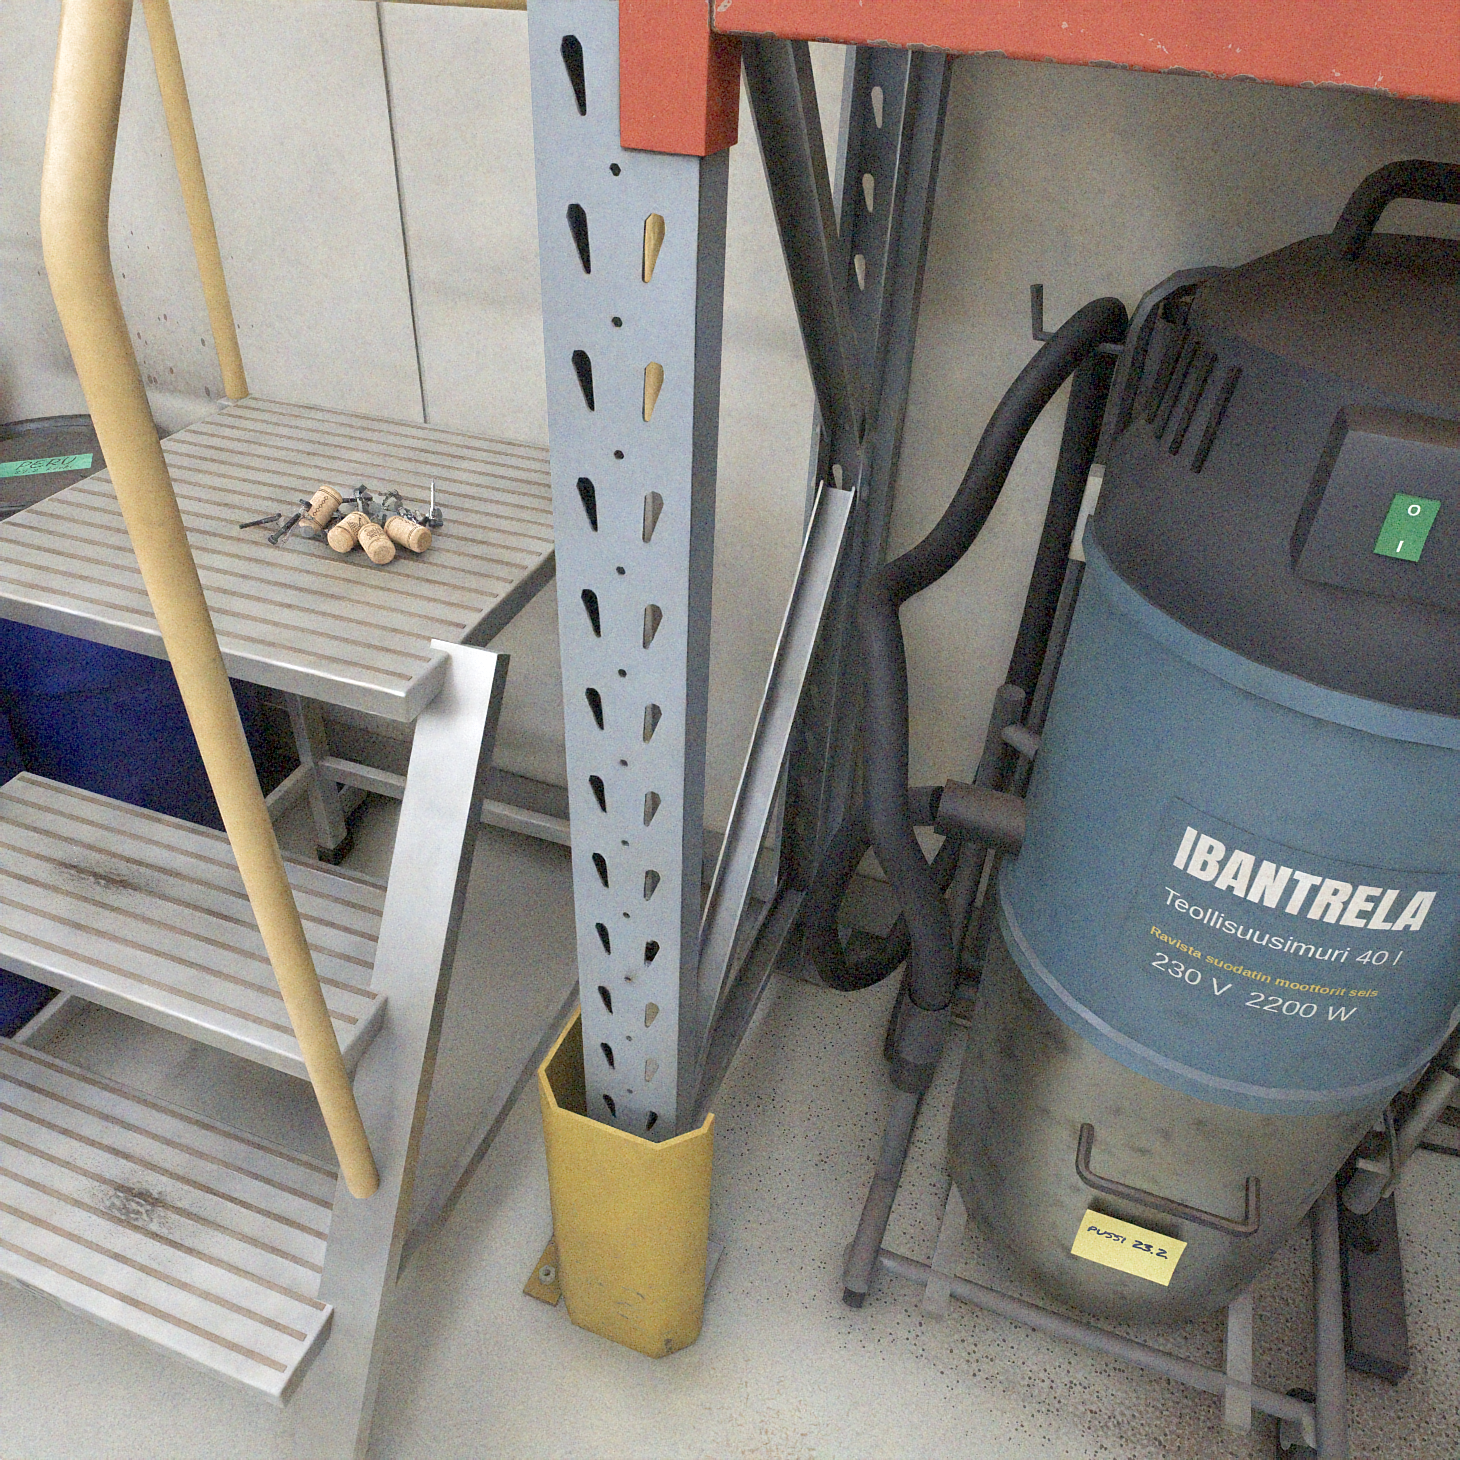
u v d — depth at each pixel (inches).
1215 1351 47.50
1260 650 26.77
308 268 55.31
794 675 46.89
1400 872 28.33
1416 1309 49.22
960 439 48.22
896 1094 44.42
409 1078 36.68
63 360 64.87
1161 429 29.32
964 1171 47.39
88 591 37.52
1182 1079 34.55
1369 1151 49.84
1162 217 40.76
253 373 60.27
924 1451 43.96
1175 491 28.39
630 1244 41.26
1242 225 39.97
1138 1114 36.65
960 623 53.17
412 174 50.53
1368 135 37.13
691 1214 40.30
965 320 45.38
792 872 64.05
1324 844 28.45
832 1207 52.33
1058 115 40.16
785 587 55.60
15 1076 44.70
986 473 40.12
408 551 40.67
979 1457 43.84
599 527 26.38
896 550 52.27
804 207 33.56
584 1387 45.40
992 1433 44.58
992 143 41.45
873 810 35.29
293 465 46.33
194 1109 54.98
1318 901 29.43
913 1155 54.72
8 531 40.76
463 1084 56.91
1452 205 37.33
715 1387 45.63
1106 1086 36.97
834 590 52.75
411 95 48.47
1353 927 29.65
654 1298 43.03
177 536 21.84
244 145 52.76
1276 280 27.07
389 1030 36.77
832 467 49.31
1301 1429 41.29
